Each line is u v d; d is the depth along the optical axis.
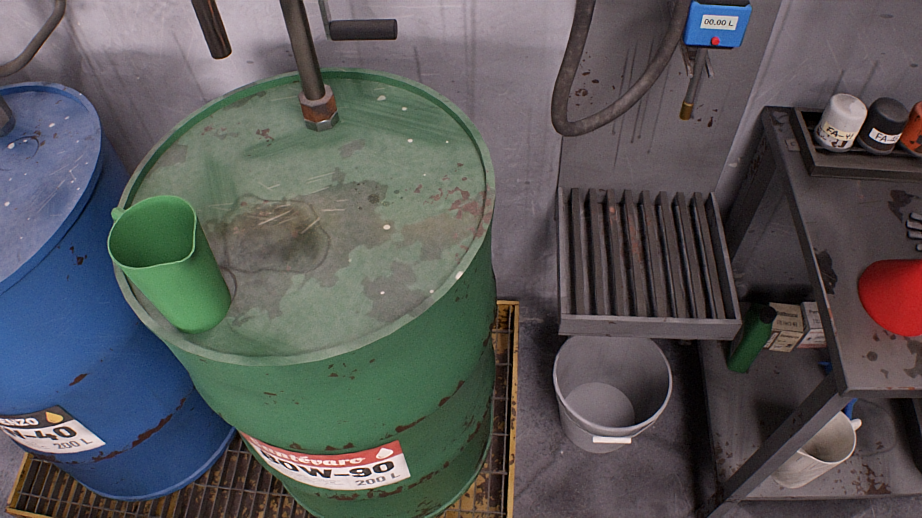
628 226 1.399
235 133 1.078
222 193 0.997
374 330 0.833
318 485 1.225
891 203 1.062
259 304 0.869
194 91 1.351
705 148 1.332
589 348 1.717
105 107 1.406
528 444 1.758
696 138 1.313
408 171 0.995
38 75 1.337
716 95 1.218
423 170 0.994
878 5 1.018
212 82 1.327
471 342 1.050
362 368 0.853
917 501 1.545
